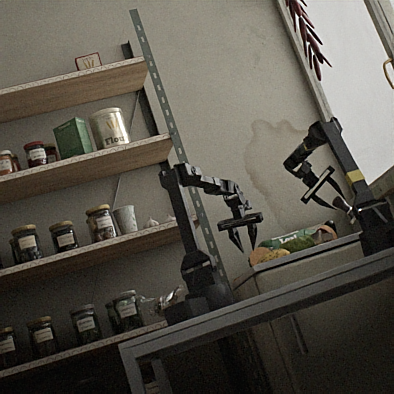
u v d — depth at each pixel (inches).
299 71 146.41
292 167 114.64
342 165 99.91
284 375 106.04
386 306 108.50
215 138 138.98
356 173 99.20
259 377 112.91
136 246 124.21
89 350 111.08
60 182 127.69
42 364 109.33
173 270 129.23
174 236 126.60
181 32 145.73
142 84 137.91
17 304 123.49
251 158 138.60
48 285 125.31
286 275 108.06
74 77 126.23
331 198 138.05
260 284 107.40
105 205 121.23
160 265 129.22
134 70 131.33
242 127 140.53
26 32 141.07
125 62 128.44
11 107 128.93
